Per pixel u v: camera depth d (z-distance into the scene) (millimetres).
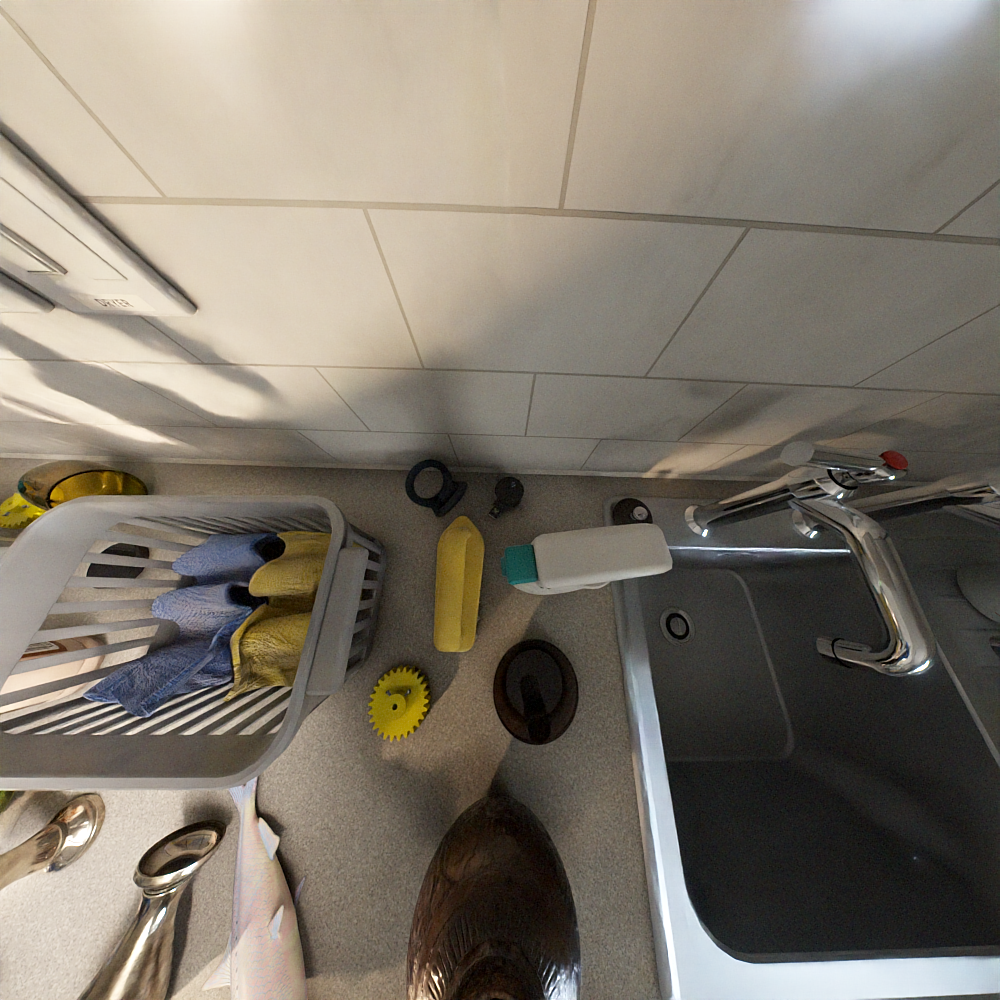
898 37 74
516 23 75
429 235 124
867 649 182
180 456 376
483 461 368
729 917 231
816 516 215
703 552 374
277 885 208
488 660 292
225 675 253
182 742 174
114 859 220
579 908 216
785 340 172
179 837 219
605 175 104
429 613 310
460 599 246
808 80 82
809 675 429
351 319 167
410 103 89
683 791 369
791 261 129
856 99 84
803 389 215
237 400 249
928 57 77
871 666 179
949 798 288
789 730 449
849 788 360
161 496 220
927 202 107
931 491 245
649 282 142
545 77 83
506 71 82
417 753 257
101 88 86
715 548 350
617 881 223
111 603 245
